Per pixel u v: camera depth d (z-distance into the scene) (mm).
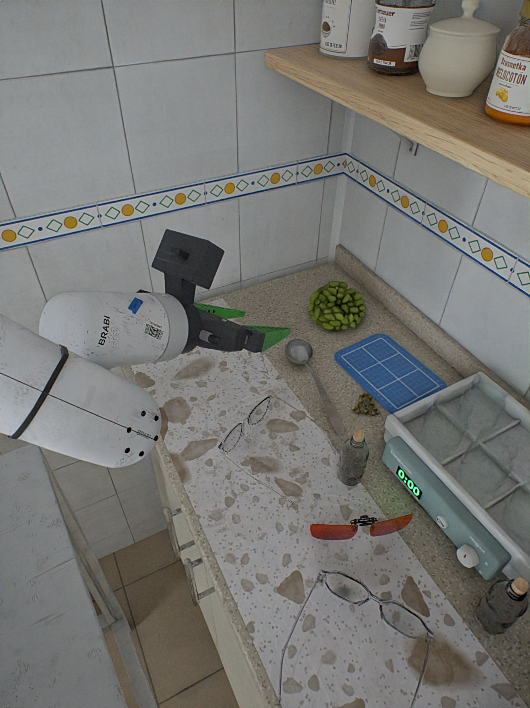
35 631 611
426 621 587
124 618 1303
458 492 644
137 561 1539
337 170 1031
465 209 783
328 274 1123
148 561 1539
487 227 755
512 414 763
